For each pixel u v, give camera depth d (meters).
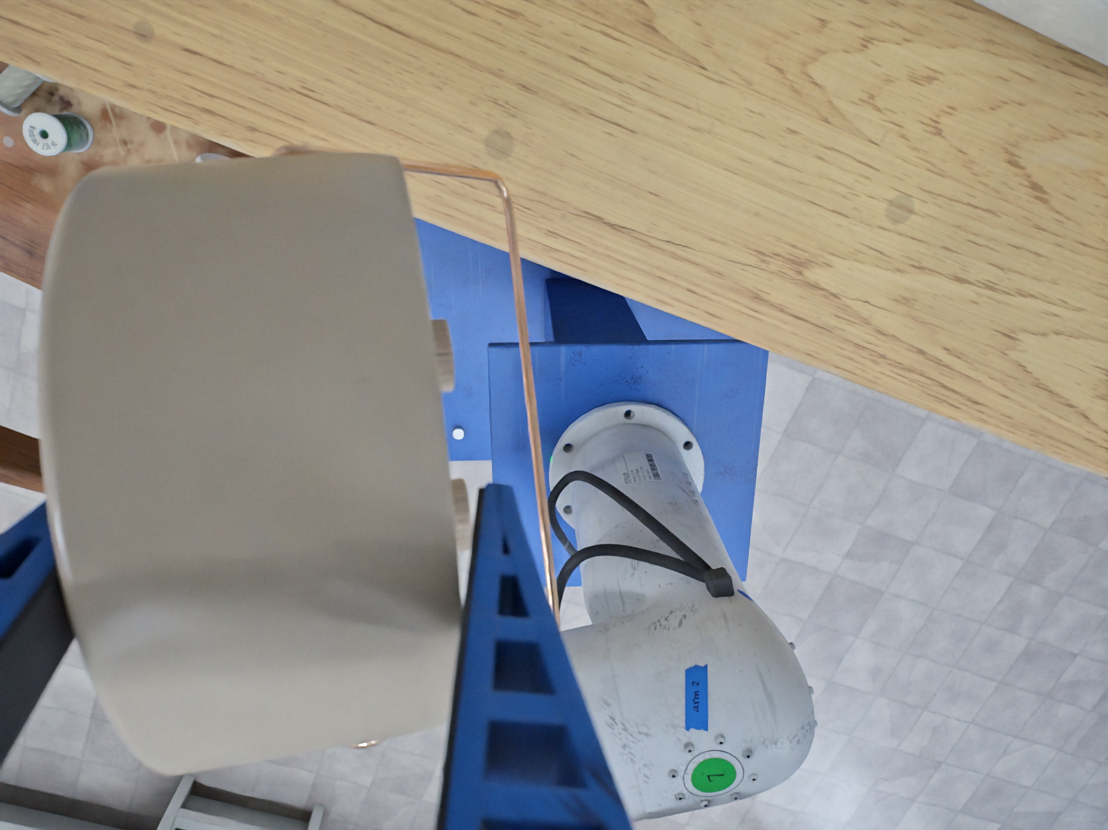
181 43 0.344
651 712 0.354
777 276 0.393
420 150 0.364
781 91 0.361
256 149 0.361
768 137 0.368
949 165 0.376
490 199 0.374
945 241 0.390
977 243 0.391
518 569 0.102
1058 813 1.581
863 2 0.349
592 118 0.362
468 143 0.364
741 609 0.384
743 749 0.351
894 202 0.382
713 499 0.658
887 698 1.453
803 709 0.361
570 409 0.623
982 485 1.294
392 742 1.444
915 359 0.412
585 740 0.082
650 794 0.356
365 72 0.351
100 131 0.627
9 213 0.647
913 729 1.484
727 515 0.665
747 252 0.388
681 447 0.628
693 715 0.352
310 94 0.353
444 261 1.109
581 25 0.348
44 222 0.651
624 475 0.537
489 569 0.101
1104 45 0.331
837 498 1.292
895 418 1.243
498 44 0.349
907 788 1.539
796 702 0.359
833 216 0.383
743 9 0.348
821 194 0.379
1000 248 0.392
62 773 1.439
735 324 0.401
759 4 0.347
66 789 1.453
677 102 0.361
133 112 0.622
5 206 0.645
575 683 0.088
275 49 0.346
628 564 0.448
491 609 0.095
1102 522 1.330
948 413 0.425
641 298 0.395
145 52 0.344
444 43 0.348
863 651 1.411
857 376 0.415
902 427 1.249
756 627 0.374
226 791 1.471
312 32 0.344
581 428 0.619
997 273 0.397
